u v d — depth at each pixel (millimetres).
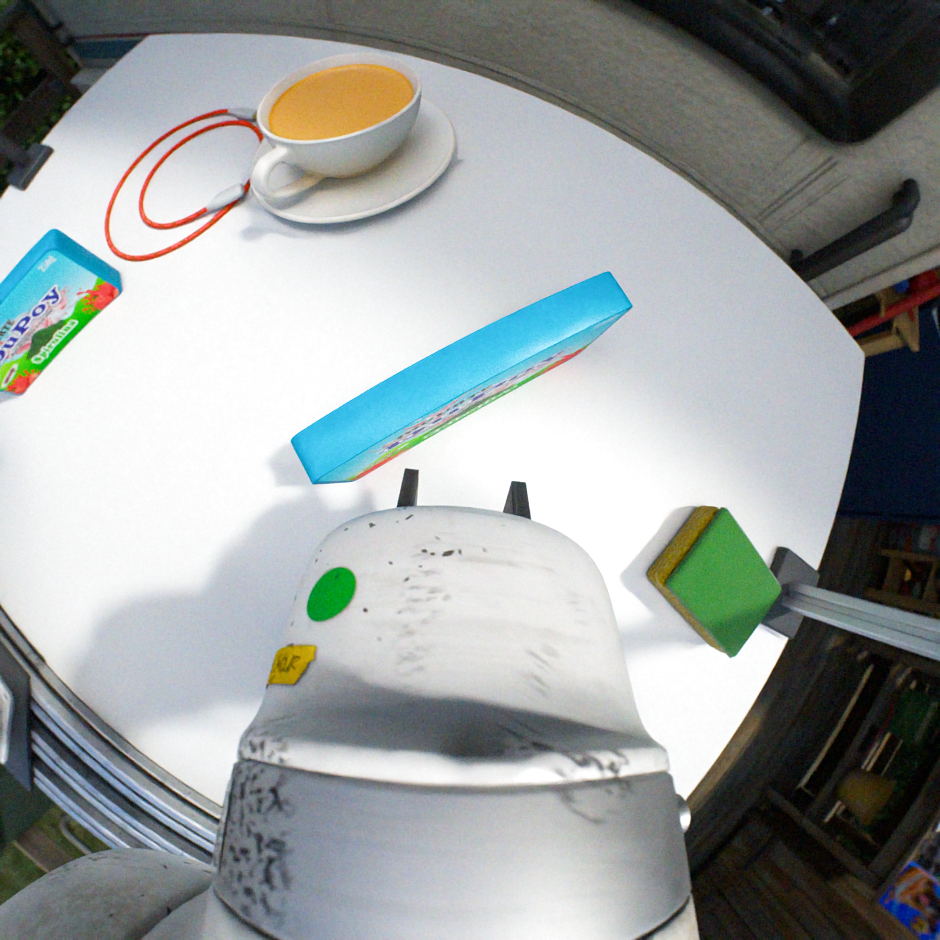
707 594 193
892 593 1140
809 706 1261
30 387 174
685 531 215
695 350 231
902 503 637
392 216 212
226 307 198
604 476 220
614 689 56
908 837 448
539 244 222
